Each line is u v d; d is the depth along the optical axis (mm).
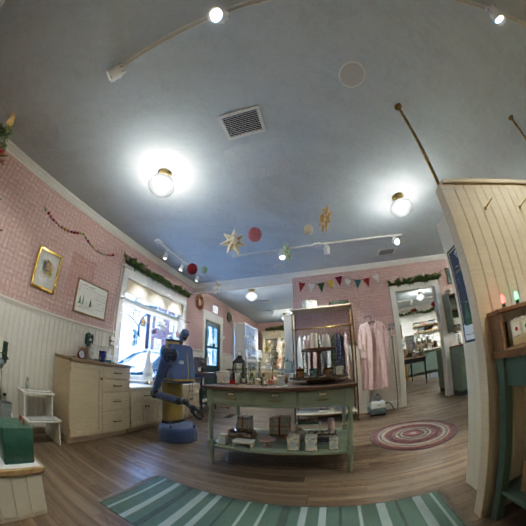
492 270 896
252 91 1469
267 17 966
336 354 3642
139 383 3056
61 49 785
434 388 4228
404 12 797
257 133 1838
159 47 1055
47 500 573
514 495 360
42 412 1461
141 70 1174
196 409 2412
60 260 2038
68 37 737
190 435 2406
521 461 492
